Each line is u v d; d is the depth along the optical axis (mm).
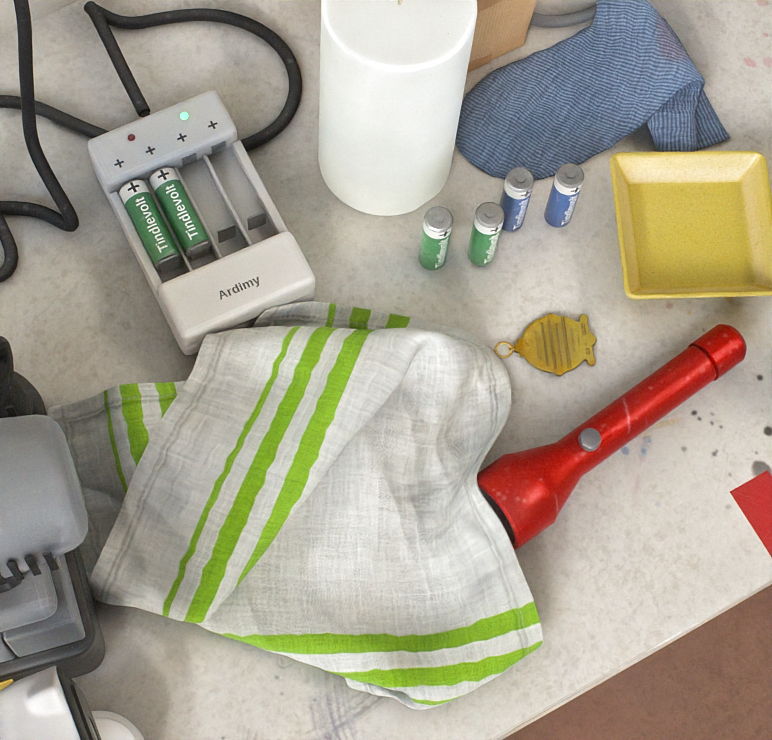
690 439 873
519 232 910
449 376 851
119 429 831
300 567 829
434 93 796
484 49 925
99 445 843
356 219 908
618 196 899
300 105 931
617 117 931
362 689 815
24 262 889
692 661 1745
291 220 906
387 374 833
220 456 826
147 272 867
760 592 1775
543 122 931
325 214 908
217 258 877
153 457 824
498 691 822
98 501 843
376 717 814
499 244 907
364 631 815
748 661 1748
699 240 908
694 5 968
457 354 850
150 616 826
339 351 839
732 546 854
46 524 635
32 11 933
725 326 873
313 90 935
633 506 859
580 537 851
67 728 685
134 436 828
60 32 940
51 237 895
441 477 857
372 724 813
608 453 844
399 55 770
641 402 850
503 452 865
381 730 812
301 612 820
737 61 956
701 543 853
